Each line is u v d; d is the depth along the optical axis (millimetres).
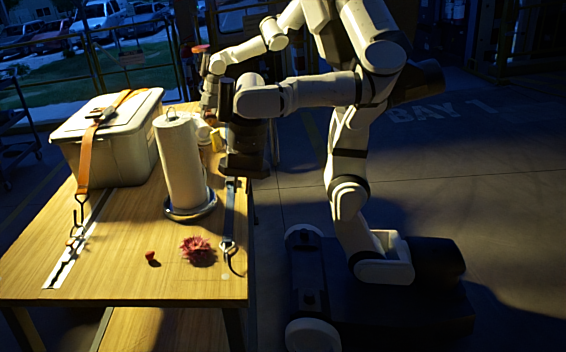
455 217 1878
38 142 3623
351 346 1330
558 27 3406
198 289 769
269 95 695
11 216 2734
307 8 1003
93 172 1219
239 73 2503
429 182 2181
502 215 1831
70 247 958
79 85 9437
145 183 1233
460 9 3810
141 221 1034
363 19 744
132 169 1188
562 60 3283
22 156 3364
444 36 4348
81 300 807
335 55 1043
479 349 1276
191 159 955
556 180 1992
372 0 756
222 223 957
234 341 840
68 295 822
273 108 705
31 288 866
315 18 993
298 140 3006
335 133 1281
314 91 701
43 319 1765
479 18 3568
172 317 1395
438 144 2551
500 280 1504
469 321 1239
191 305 756
